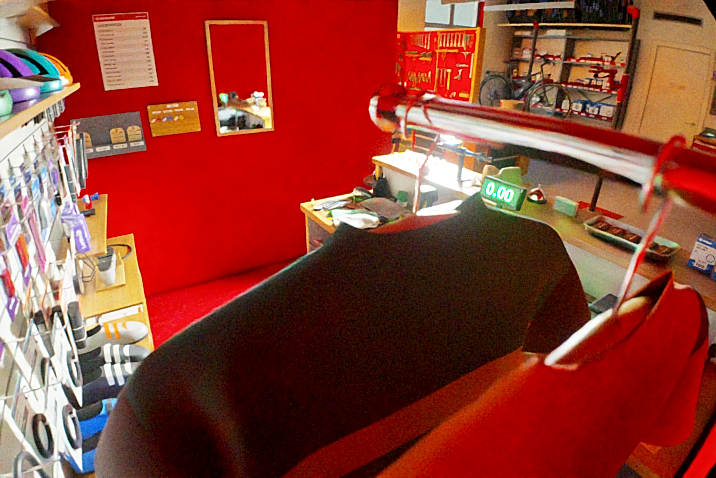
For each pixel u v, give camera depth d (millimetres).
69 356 853
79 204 2026
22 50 750
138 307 1965
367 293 290
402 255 303
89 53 2021
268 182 2941
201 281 2991
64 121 2095
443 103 252
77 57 1997
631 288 1120
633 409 217
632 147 154
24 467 676
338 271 276
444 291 337
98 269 1730
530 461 149
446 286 335
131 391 244
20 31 1428
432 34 5566
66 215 1558
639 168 151
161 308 2685
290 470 326
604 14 5232
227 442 277
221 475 318
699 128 5047
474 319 389
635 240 1167
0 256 608
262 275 3095
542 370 148
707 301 885
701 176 130
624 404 199
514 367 491
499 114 215
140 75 2209
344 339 297
